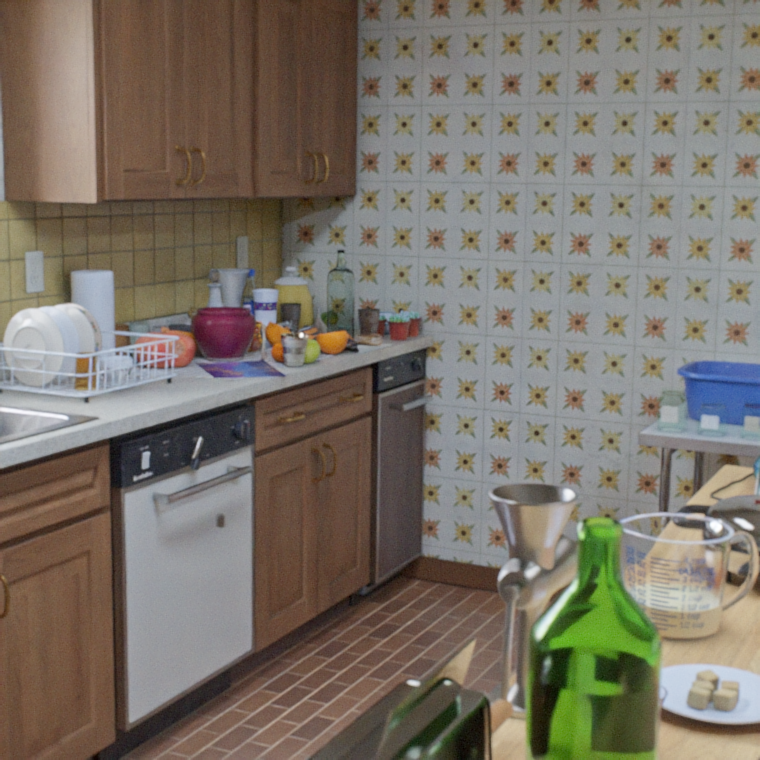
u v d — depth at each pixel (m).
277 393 3.720
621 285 4.247
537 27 4.253
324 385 3.938
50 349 3.212
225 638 3.522
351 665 3.898
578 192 4.268
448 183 4.471
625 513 4.351
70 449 2.903
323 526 4.010
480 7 4.331
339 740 0.996
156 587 3.205
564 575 1.371
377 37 4.515
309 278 4.772
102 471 2.985
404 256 4.586
